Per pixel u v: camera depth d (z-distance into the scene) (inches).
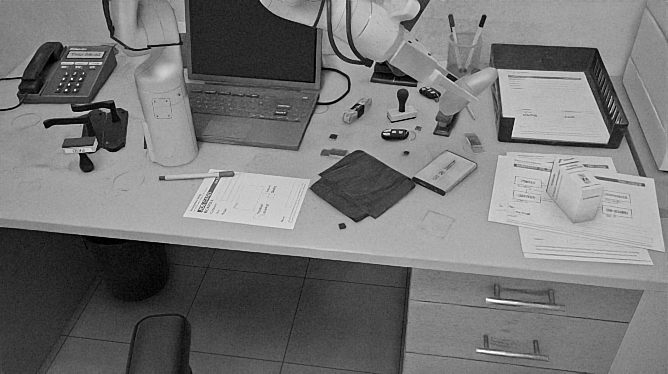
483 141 52.20
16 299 64.73
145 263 74.04
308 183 48.17
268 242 43.14
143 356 35.94
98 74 59.74
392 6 35.72
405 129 52.86
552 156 50.26
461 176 47.74
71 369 69.70
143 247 72.44
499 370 51.03
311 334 72.86
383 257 42.12
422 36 62.83
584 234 43.05
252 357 70.50
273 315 75.18
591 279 40.43
